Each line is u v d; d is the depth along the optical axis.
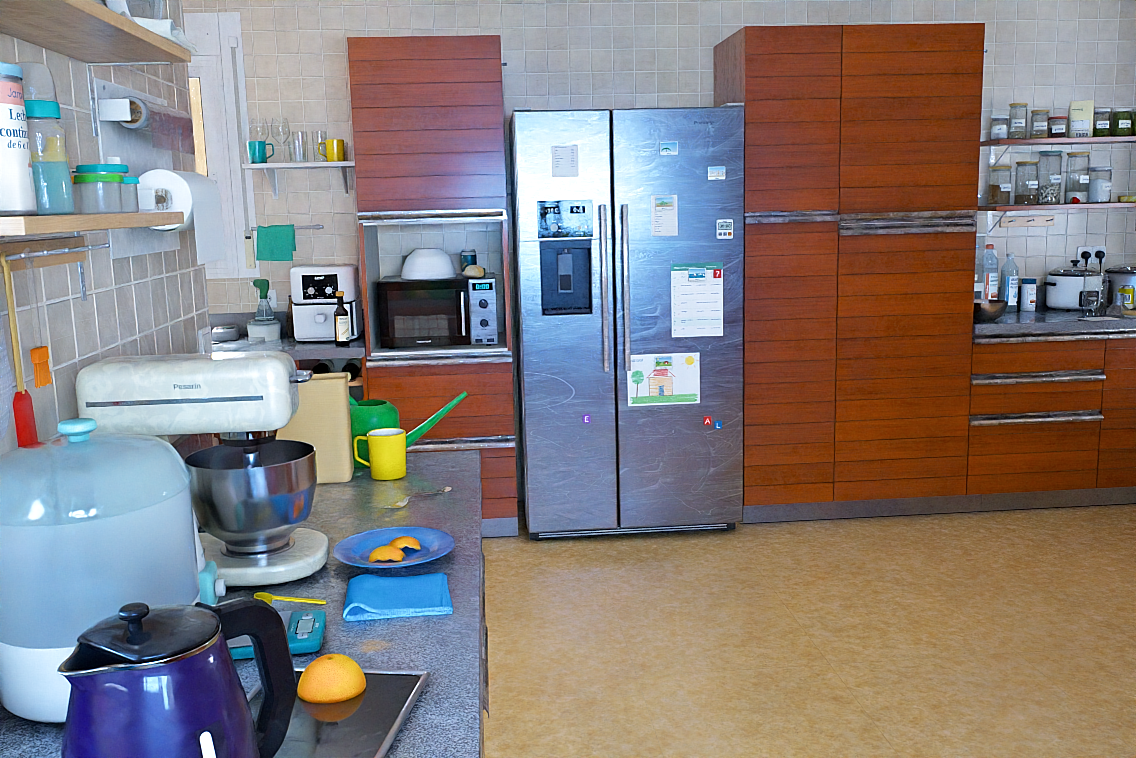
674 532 4.517
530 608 3.718
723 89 4.591
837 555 4.177
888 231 4.353
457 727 1.154
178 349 2.222
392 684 1.241
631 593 3.834
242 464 1.743
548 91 4.746
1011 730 2.794
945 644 3.333
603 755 2.723
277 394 1.578
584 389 4.235
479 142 4.175
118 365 1.566
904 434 4.533
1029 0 4.854
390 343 4.341
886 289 4.416
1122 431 4.614
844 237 4.363
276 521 1.595
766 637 3.422
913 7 4.816
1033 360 4.523
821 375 4.456
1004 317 4.676
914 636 3.399
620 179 4.103
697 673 3.177
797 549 4.259
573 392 4.233
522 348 4.188
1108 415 4.595
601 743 2.784
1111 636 3.359
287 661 0.992
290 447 1.740
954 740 2.751
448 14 4.653
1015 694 2.992
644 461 4.307
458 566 1.665
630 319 4.201
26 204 1.168
